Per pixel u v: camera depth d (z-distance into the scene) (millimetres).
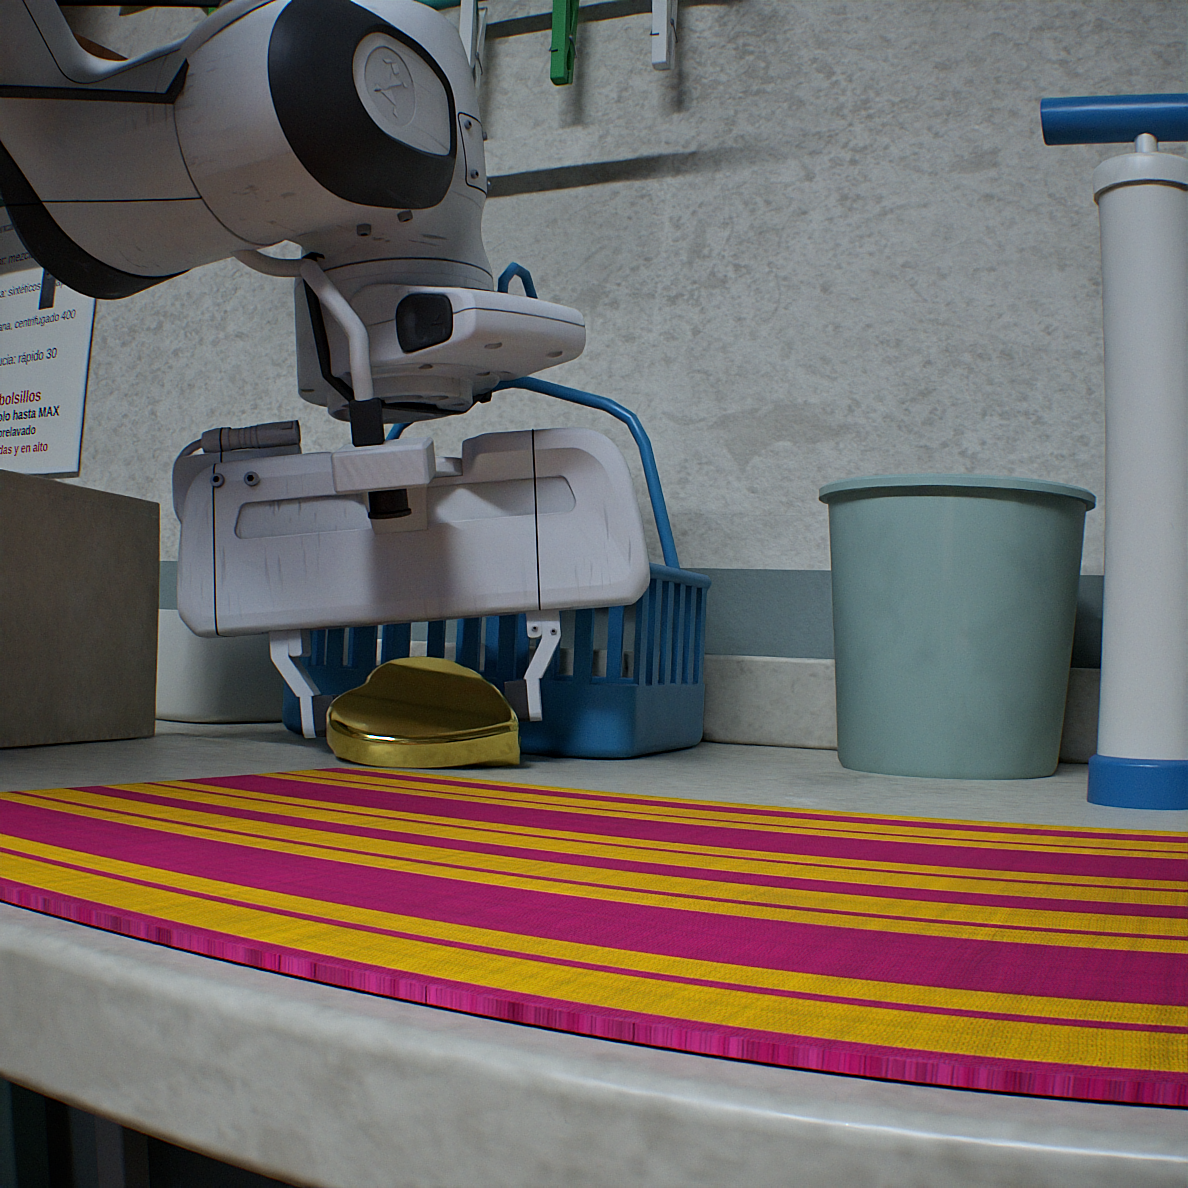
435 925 217
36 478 498
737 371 787
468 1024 170
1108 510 481
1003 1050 152
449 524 559
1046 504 568
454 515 562
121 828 294
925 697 571
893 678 579
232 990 179
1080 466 699
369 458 495
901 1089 147
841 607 609
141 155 475
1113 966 196
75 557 523
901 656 576
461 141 560
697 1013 169
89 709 533
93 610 536
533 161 856
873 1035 160
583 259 835
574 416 831
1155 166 465
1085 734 671
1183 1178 123
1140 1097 137
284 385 931
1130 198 471
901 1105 141
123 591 559
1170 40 684
